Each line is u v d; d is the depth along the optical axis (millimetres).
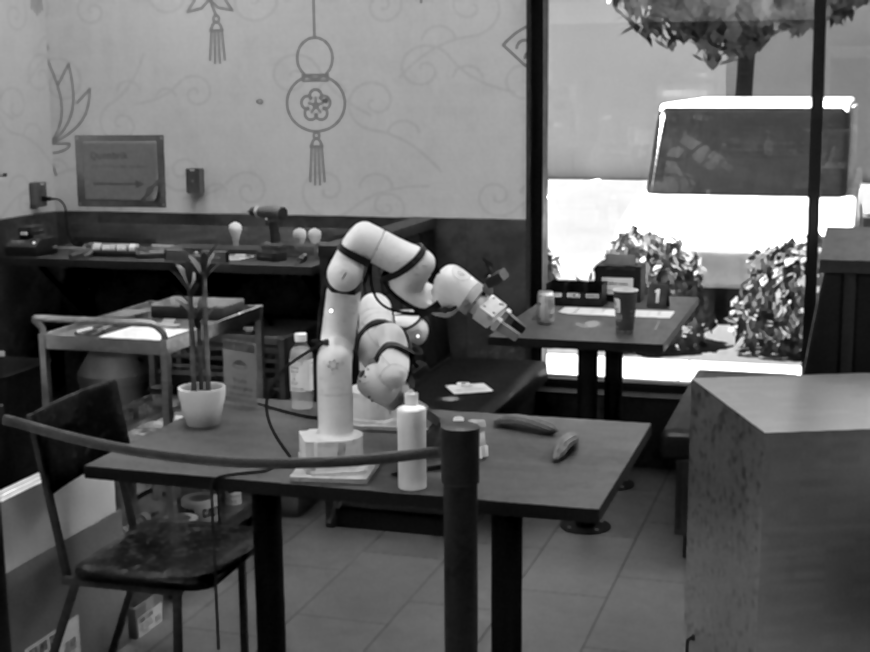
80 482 3717
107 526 3848
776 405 3328
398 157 5933
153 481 3085
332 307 3089
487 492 2901
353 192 6023
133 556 3410
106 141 6348
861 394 3438
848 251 4558
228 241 6220
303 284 6159
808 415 3222
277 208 5656
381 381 3009
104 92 6309
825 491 3104
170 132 6242
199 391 3503
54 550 3588
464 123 5817
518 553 3238
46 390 4277
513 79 5721
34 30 6254
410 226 5558
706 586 3551
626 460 3142
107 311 6491
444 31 5774
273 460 2592
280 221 6140
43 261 5901
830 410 3270
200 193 6249
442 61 5799
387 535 4962
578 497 2859
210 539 3539
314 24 5943
